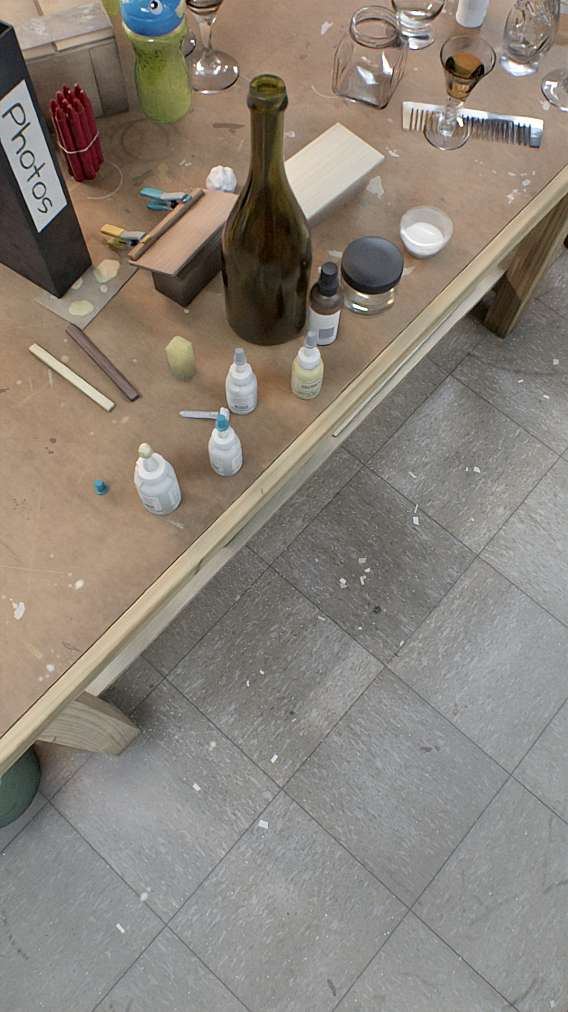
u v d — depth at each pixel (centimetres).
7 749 67.7
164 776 138.6
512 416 165.5
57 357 82.0
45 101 88.7
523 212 89.8
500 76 97.7
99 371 81.4
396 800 137.6
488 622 149.4
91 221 88.5
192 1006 125.7
